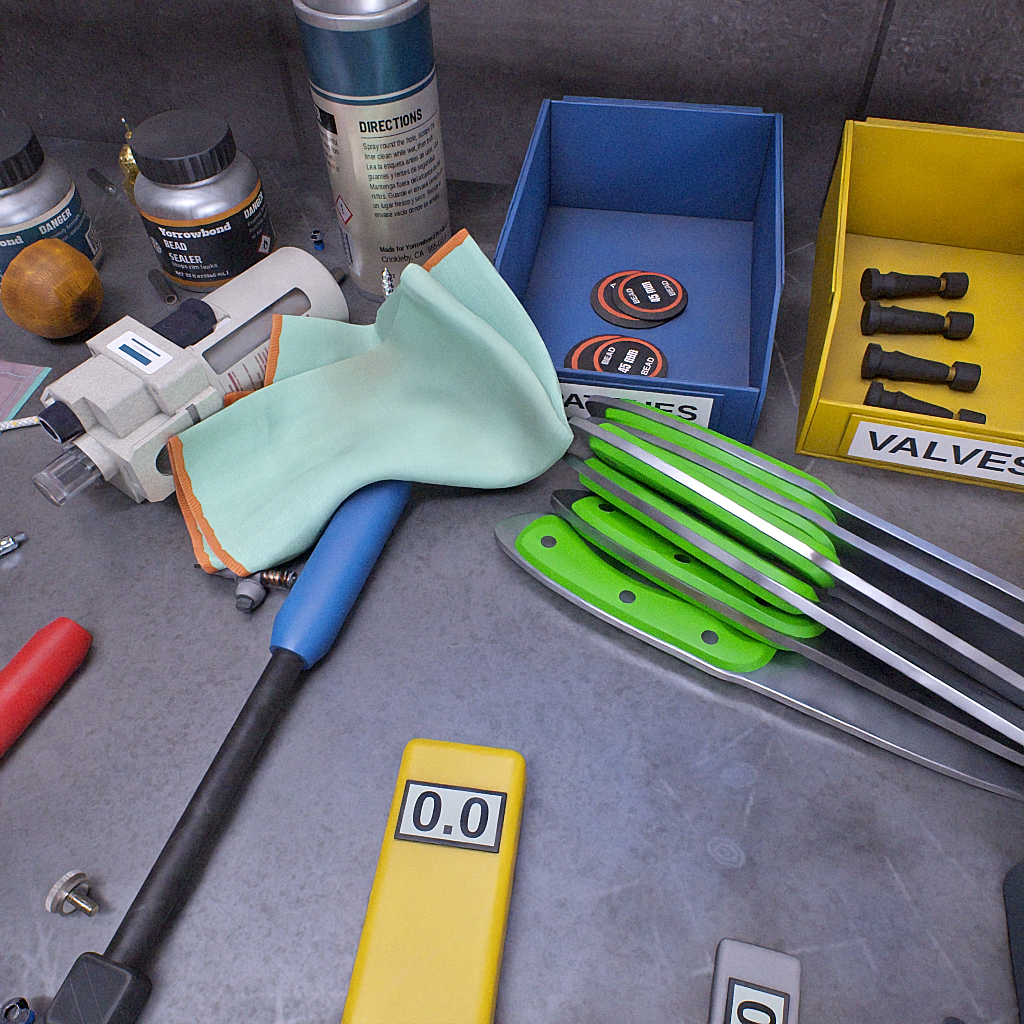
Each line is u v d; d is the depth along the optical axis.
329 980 0.314
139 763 0.366
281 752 0.367
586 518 0.411
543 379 0.421
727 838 0.340
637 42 0.579
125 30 0.656
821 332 0.444
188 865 0.326
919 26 0.533
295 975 0.315
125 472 0.423
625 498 0.399
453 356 0.452
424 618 0.405
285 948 0.321
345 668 0.390
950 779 0.352
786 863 0.334
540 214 0.562
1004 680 0.339
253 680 0.388
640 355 0.495
